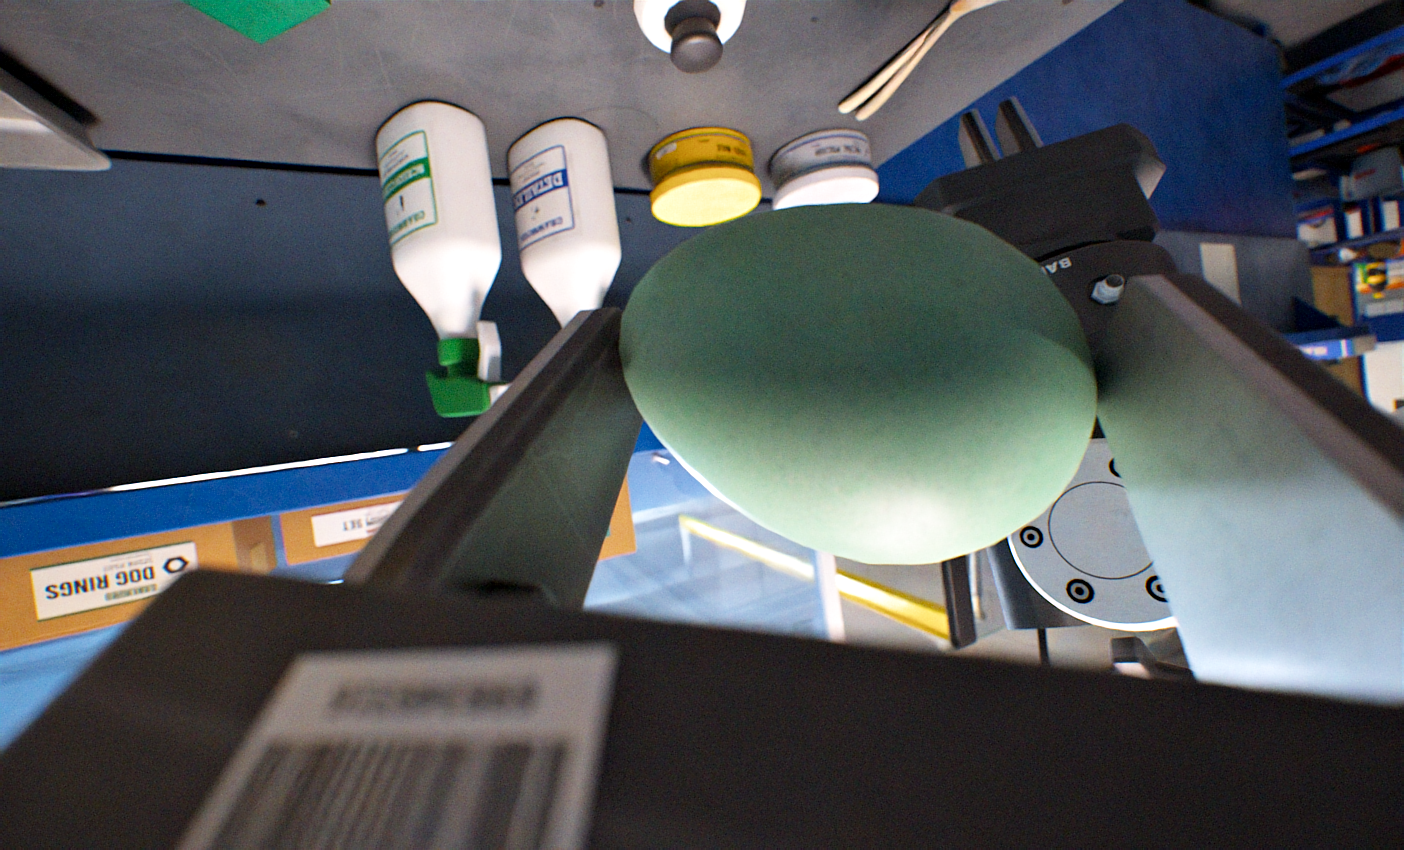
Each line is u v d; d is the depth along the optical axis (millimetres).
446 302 397
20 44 287
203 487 434
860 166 503
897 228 66
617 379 84
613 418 83
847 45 377
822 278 62
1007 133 300
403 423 602
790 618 5389
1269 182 1763
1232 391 51
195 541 460
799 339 61
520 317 663
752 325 63
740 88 412
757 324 62
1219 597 53
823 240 65
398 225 395
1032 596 229
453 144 381
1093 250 219
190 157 545
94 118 351
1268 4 1775
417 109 375
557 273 435
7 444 466
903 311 60
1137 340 68
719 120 454
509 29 321
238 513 443
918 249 64
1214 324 57
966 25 373
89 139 339
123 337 502
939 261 63
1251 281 1620
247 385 541
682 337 66
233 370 537
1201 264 1480
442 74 353
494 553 55
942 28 356
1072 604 178
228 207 541
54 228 485
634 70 374
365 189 595
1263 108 1769
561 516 68
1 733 4722
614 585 7236
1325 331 1554
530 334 668
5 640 403
